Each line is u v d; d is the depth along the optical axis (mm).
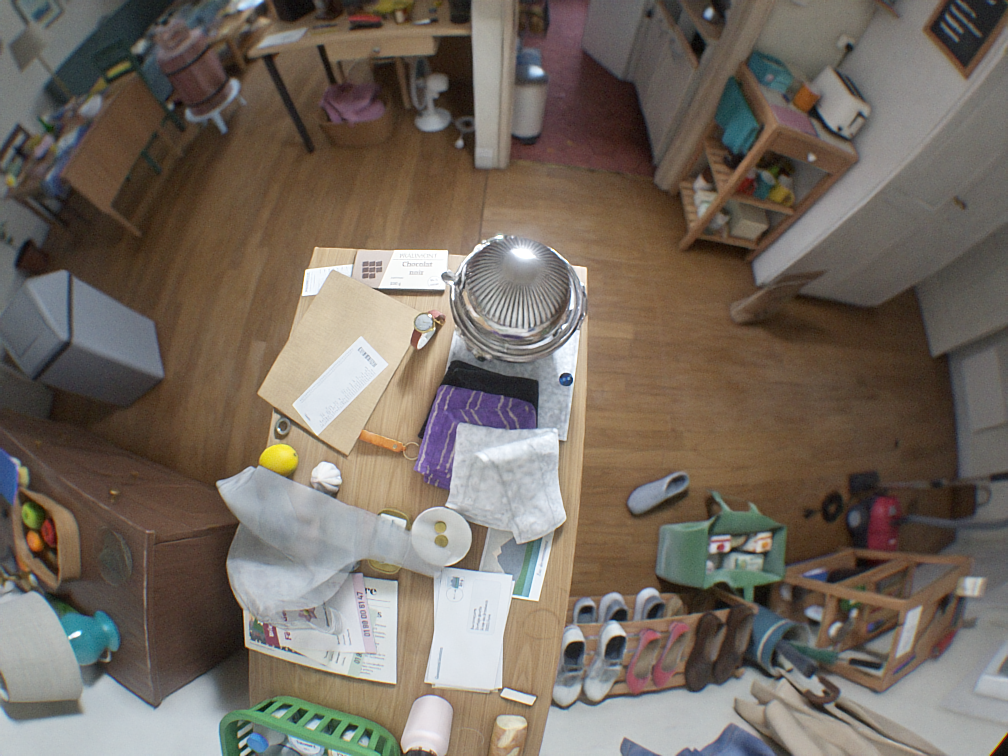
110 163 1417
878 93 680
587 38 2158
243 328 1601
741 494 1277
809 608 945
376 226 1758
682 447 1366
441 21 1231
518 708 433
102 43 1824
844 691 414
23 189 1158
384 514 539
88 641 334
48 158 1212
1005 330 830
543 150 1901
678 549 1078
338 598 503
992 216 542
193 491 1058
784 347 1487
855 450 1276
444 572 521
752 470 1307
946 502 1042
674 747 482
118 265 1783
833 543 1132
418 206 1790
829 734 250
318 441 604
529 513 516
